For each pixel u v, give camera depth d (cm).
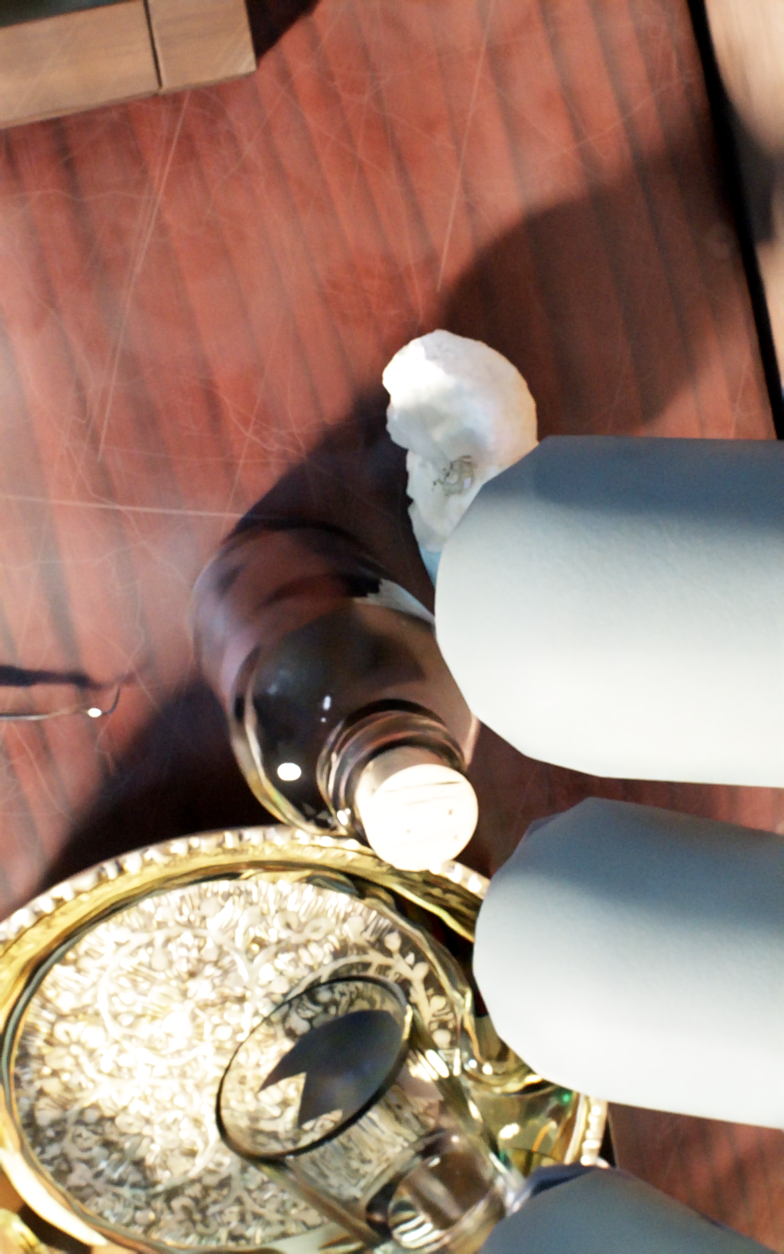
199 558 27.9
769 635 8.5
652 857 10.6
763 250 29.5
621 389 29.3
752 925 10.2
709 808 32.5
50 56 23.2
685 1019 10.2
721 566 8.6
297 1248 32.7
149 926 29.6
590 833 11.0
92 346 26.3
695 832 10.8
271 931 30.3
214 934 30.0
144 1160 31.1
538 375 28.7
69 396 26.5
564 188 27.8
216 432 27.4
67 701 28.0
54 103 23.5
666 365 29.4
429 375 25.6
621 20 27.2
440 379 25.5
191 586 28.0
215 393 27.2
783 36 25.6
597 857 10.7
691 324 29.3
